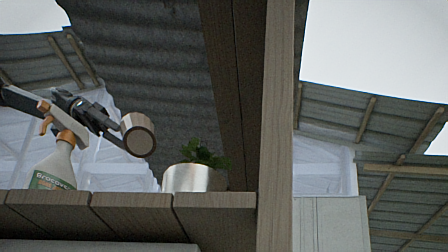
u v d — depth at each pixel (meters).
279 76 0.562
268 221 0.460
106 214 0.514
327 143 3.714
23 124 4.777
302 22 1.023
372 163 3.607
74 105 0.837
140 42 1.183
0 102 0.917
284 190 0.477
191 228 0.542
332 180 4.604
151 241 0.605
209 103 1.387
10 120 4.685
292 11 0.616
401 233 4.772
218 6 0.788
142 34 1.163
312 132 3.920
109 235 0.591
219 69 0.931
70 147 0.659
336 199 3.424
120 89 1.403
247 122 1.106
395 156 3.450
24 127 4.812
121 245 0.540
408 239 5.079
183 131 1.575
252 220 0.502
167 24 1.116
